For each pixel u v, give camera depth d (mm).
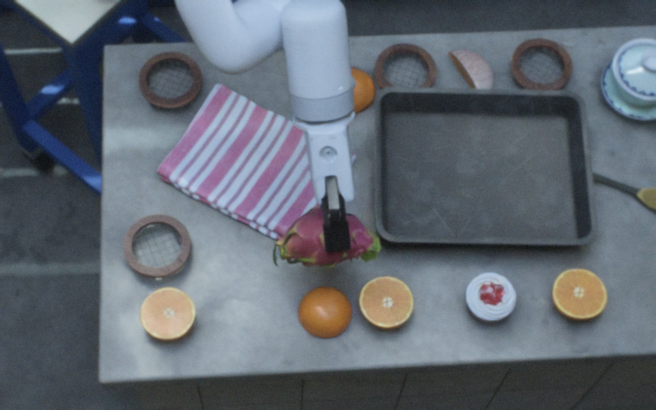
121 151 1644
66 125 2629
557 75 1721
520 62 1728
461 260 1593
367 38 1736
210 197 1597
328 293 1535
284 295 1563
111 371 1511
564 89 1711
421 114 1679
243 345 1532
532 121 1683
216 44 1305
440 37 1742
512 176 1644
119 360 1517
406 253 1594
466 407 1865
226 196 1601
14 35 2723
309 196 1608
